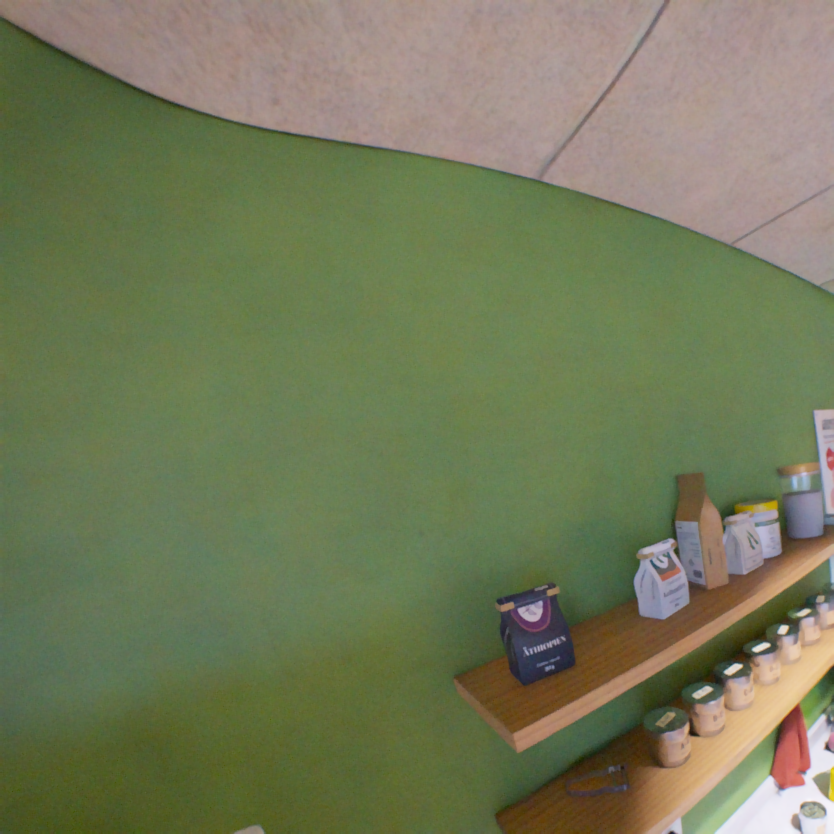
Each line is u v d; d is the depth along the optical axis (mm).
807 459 1146
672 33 373
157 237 351
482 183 562
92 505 338
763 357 1005
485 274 573
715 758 620
